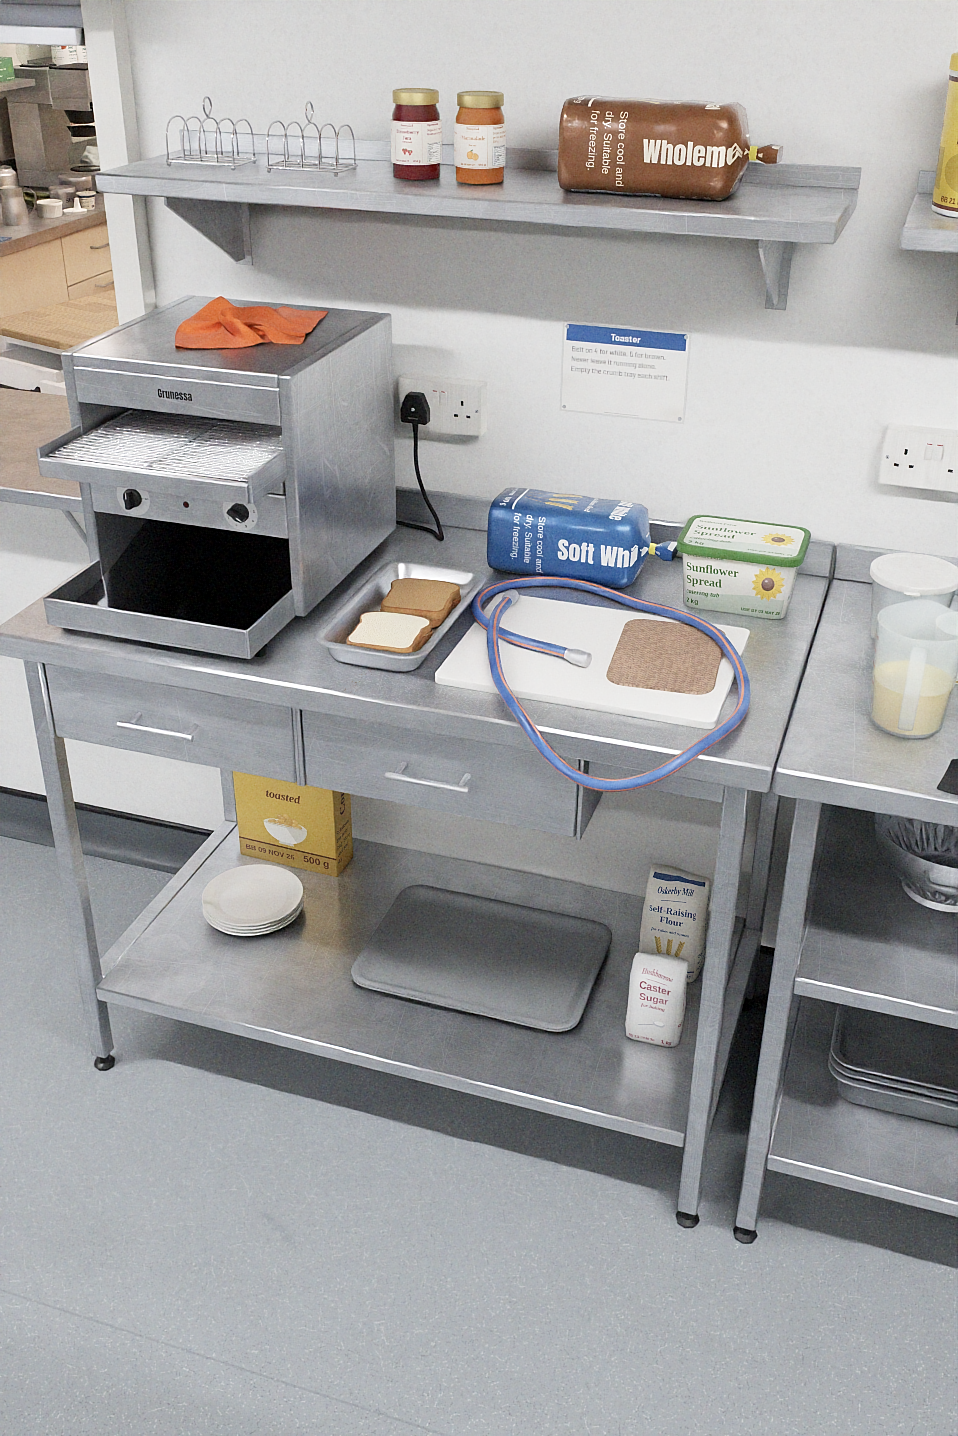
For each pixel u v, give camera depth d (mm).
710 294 2176
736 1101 2526
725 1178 2372
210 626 2014
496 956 2547
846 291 2109
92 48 2267
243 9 2201
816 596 2250
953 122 1807
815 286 2120
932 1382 2045
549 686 1959
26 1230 2271
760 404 2231
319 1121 2479
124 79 2292
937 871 2024
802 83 1996
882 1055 2295
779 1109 2238
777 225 1841
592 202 1931
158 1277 2194
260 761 2110
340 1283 2187
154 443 2108
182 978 2504
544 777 1956
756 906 2609
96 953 2471
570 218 1923
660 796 2641
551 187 2033
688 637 2085
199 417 2178
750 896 2603
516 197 1961
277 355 2044
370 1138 2445
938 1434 1975
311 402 2032
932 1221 2297
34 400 3056
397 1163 2397
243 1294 2168
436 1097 2530
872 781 1772
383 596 2222
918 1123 2213
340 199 2016
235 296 2438
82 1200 2324
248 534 2275
